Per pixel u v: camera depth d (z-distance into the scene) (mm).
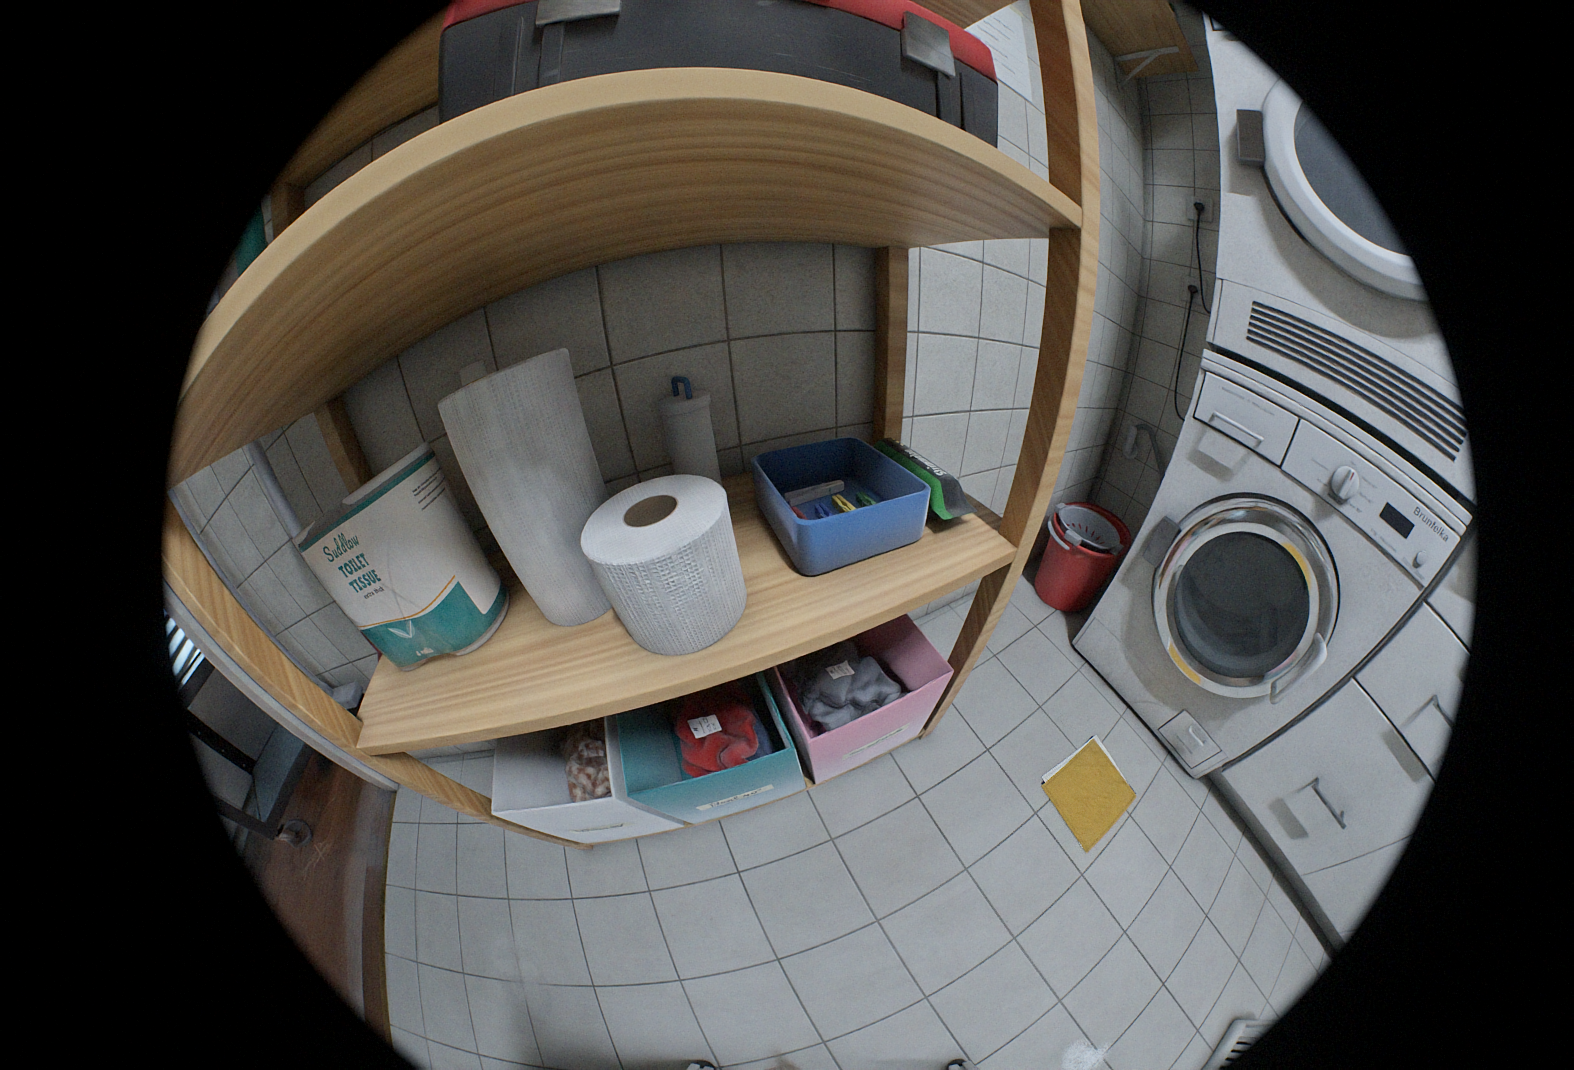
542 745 448
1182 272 419
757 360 402
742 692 597
